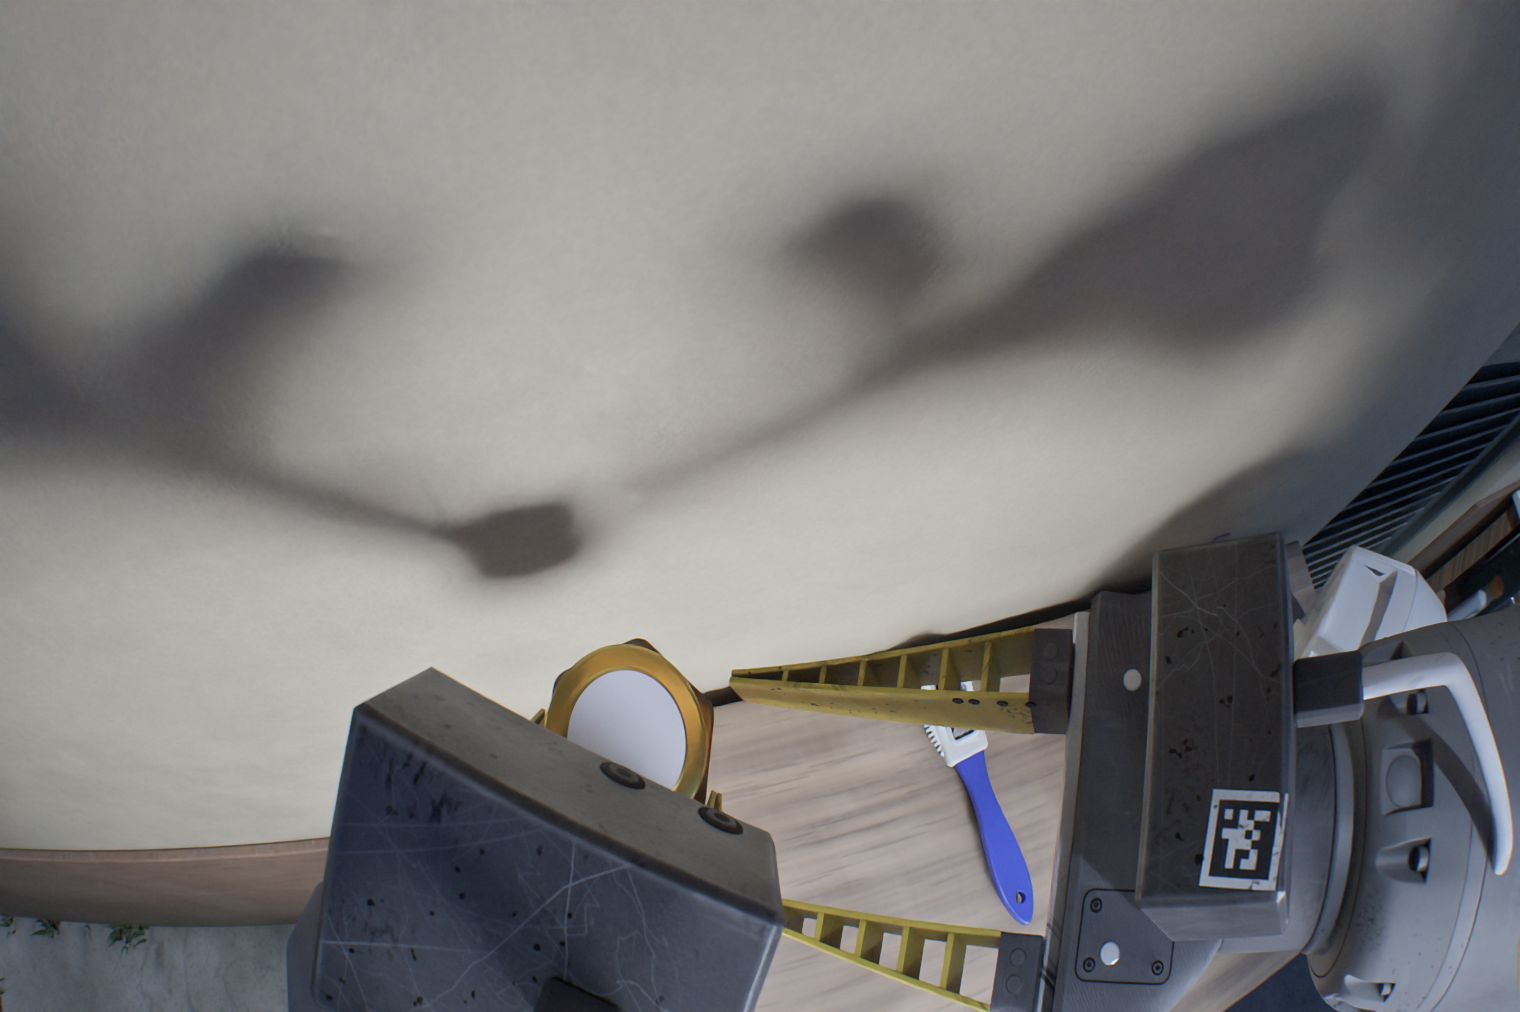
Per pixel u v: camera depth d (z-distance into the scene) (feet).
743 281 0.856
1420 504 4.209
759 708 1.904
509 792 0.342
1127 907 0.655
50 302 0.513
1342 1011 0.584
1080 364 1.181
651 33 0.588
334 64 0.504
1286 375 1.427
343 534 1.000
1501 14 0.671
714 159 0.713
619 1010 0.338
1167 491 1.740
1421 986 0.485
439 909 0.336
